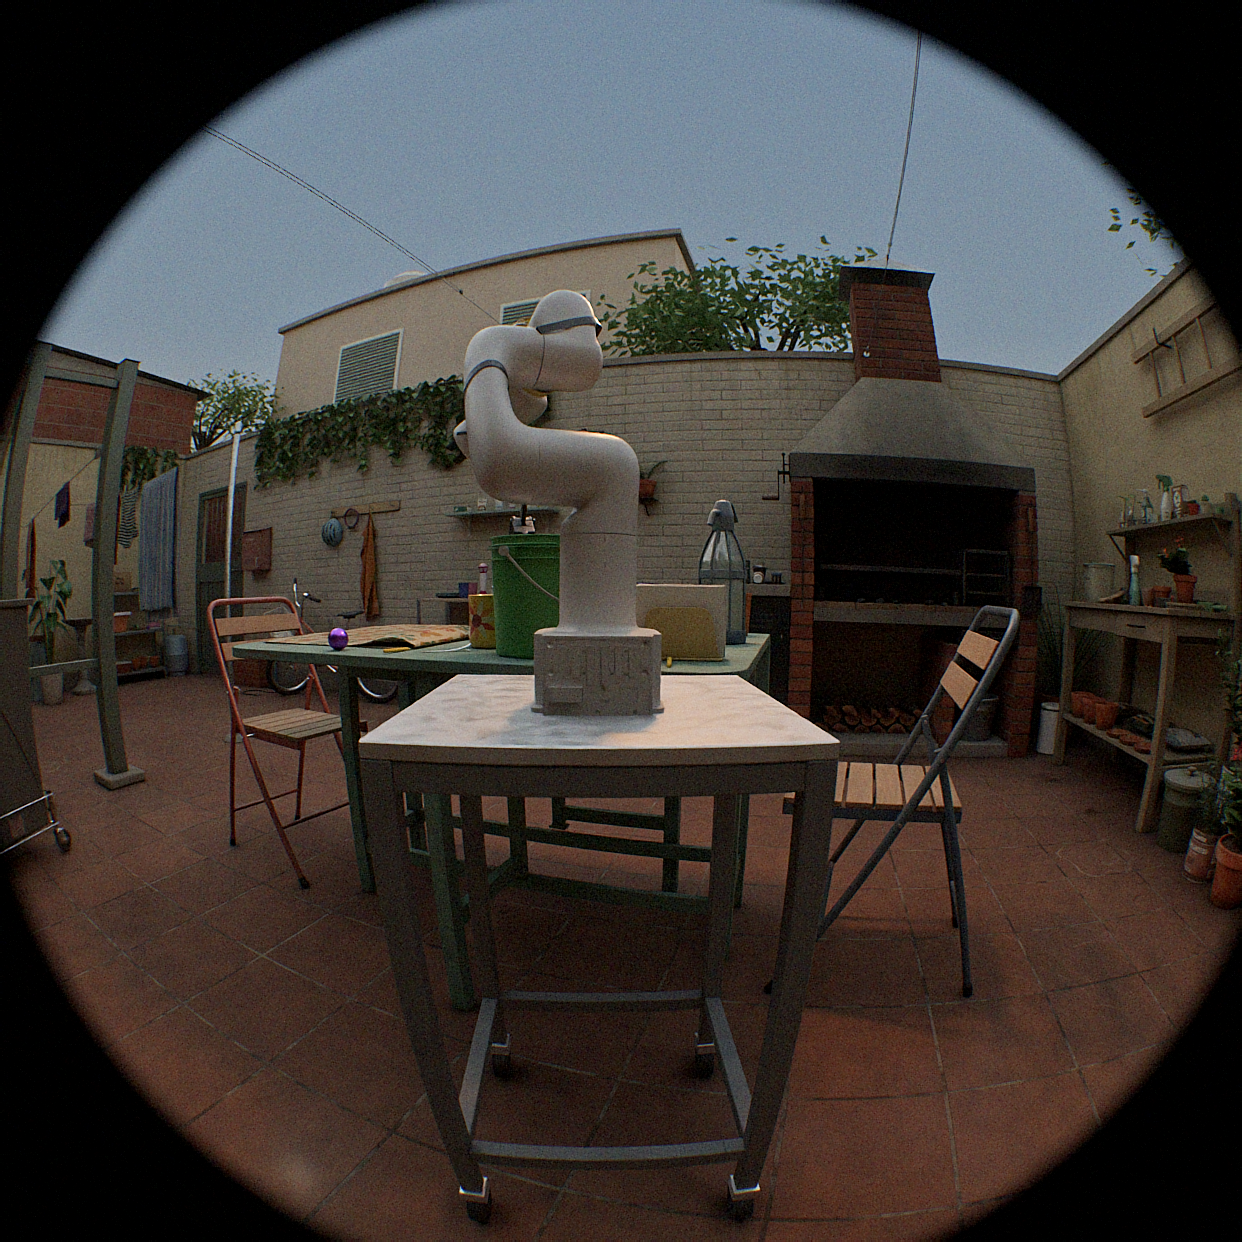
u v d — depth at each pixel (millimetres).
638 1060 959
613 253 7161
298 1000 997
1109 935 1092
